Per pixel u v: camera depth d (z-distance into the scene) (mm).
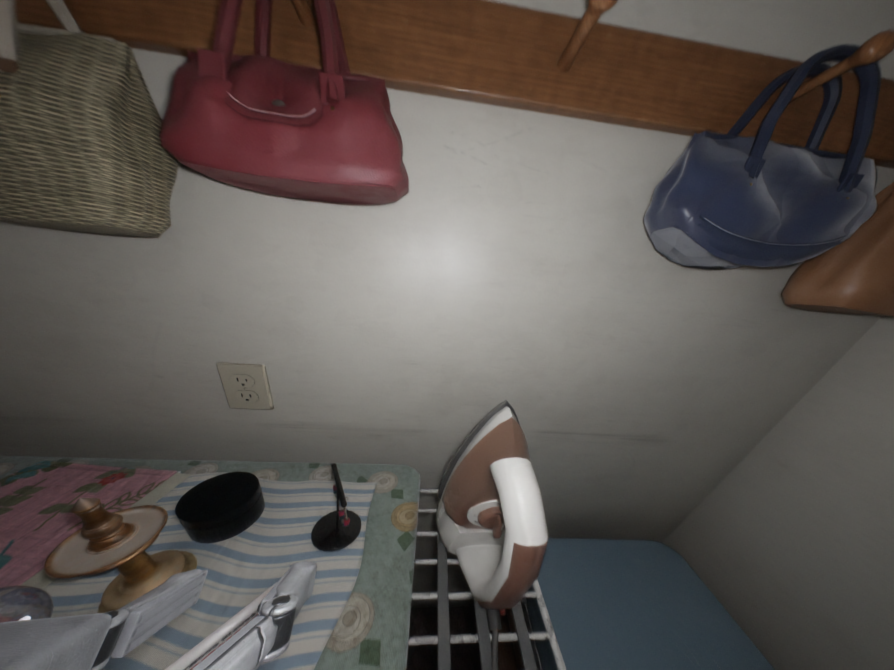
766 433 560
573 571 532
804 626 479
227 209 317
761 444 569
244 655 81
